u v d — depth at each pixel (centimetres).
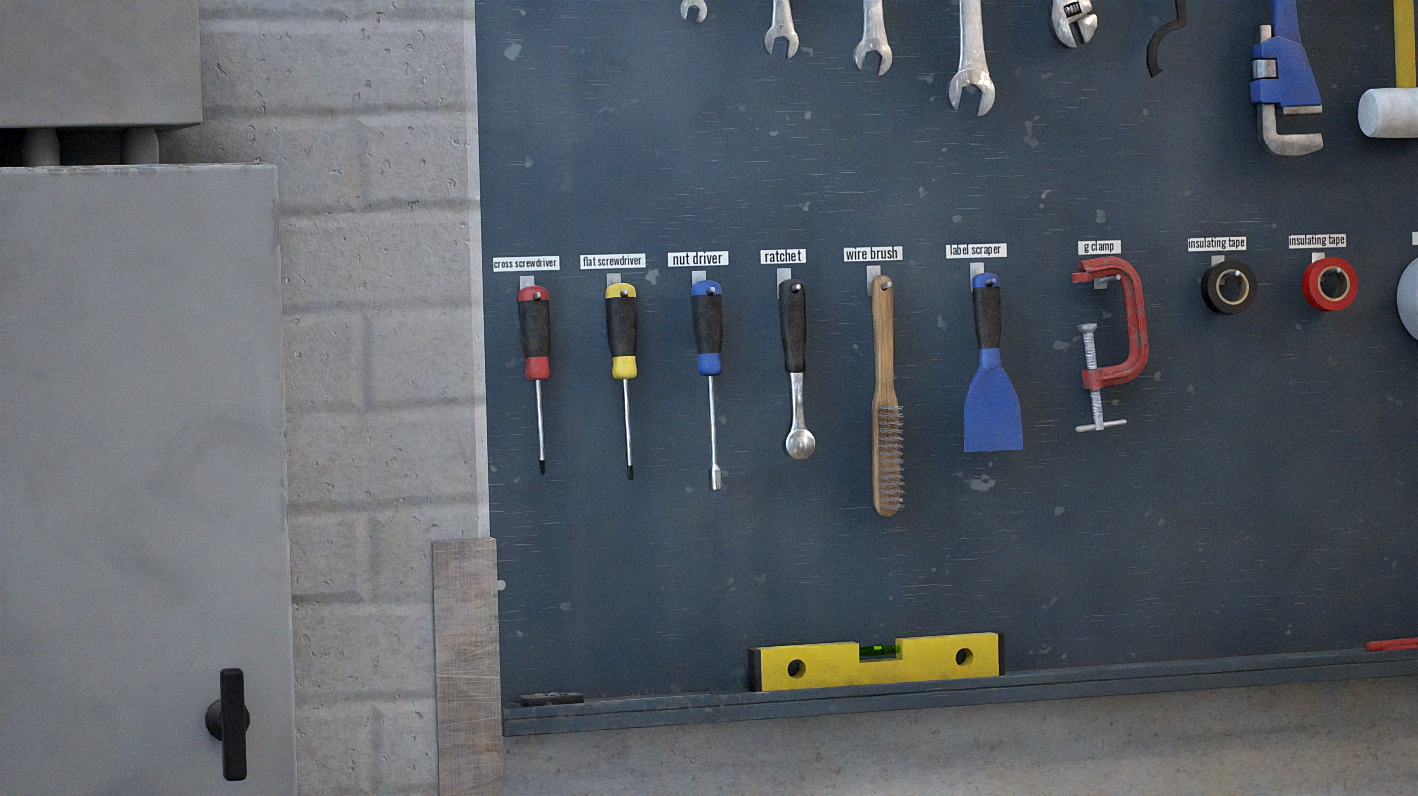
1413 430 410.6
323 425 274.4
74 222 246.6
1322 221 406.1
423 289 276.3
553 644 381.9
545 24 378.9
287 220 273.0
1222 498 403.9
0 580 246.1
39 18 254.2
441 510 277.4
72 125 255.2
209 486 250.0
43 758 247.4
